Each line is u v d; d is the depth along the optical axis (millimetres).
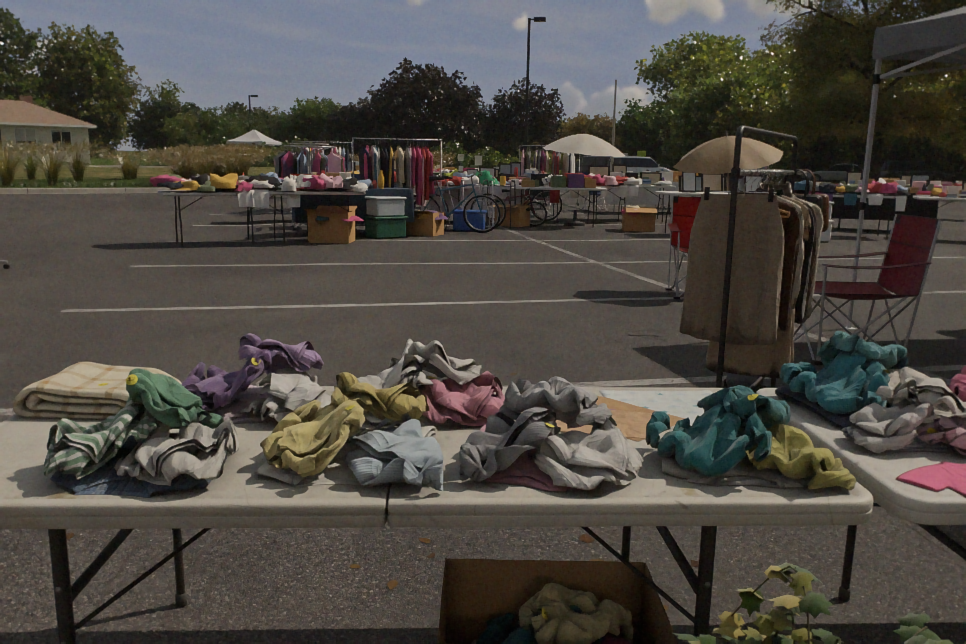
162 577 2322
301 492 1450
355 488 1472
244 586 2280
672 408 1989
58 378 1874
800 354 5252
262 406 1822
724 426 1556
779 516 1449
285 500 1415
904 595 2290
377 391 1601
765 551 2540
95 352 4992
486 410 1816
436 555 2479
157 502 1400
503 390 2126
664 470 1568
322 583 2303
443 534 2620
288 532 2616
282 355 1910
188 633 2050
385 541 2565
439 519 1421
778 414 1578
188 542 1733
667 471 1565
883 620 2161
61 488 1450
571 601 1798
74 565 2382
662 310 6780
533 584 1980
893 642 2061
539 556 2483
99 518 1393
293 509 1405
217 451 1472
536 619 1728
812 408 1987
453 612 1997
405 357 1880
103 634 2039
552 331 5849
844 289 5367
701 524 1447
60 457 1432
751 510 1444
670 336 5744
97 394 1825
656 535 2638
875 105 5792
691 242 3306
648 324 6168
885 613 2196
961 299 7629
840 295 4966
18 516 1387
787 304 3346
